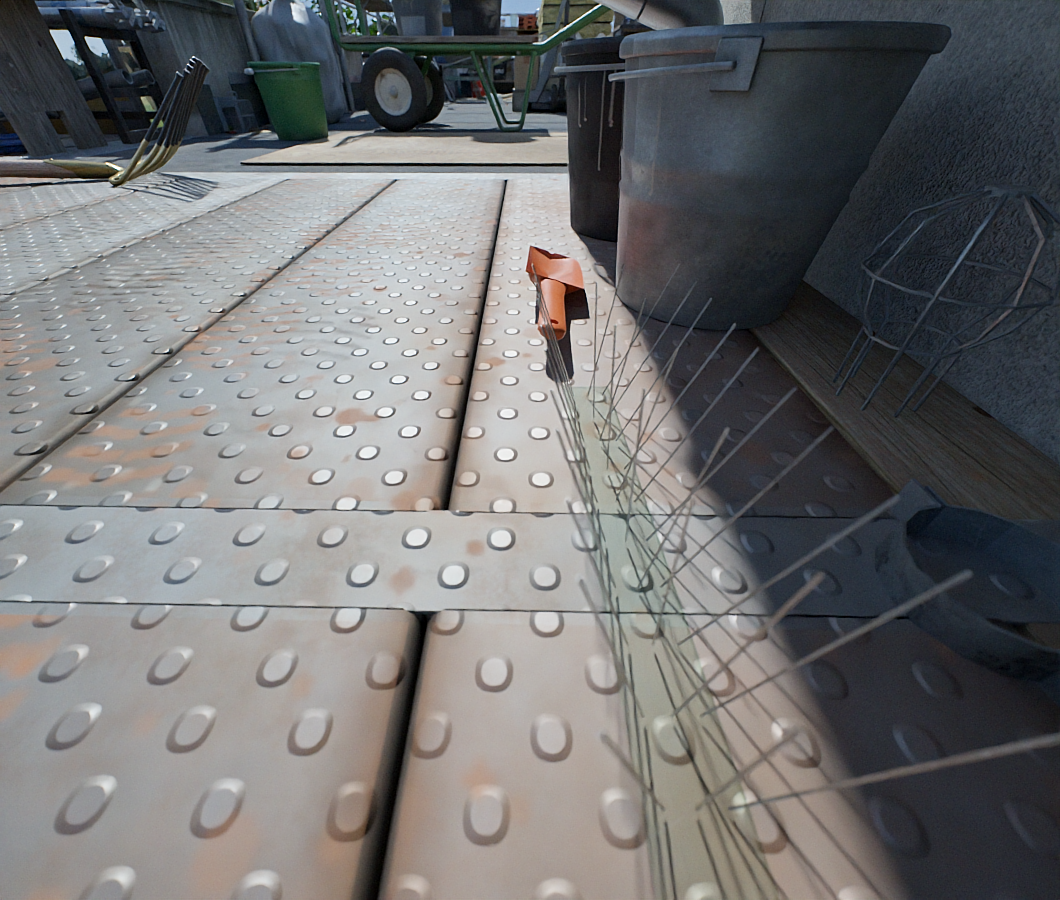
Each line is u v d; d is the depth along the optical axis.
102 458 0.304
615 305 0.509
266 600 0.221
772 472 0.293
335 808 0.158
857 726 0.178
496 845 0.150
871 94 0.317
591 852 0.149
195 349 0.426
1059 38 0.319
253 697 0.186
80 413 0.345
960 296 0.389
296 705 0.184
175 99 1.018
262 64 1.708
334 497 0.275
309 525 0.258
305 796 0.160
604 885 0.143
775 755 0.170
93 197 0.979
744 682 0.191
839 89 0.309
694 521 0.260
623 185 0.449
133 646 0.203
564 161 1.346
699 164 0.364
